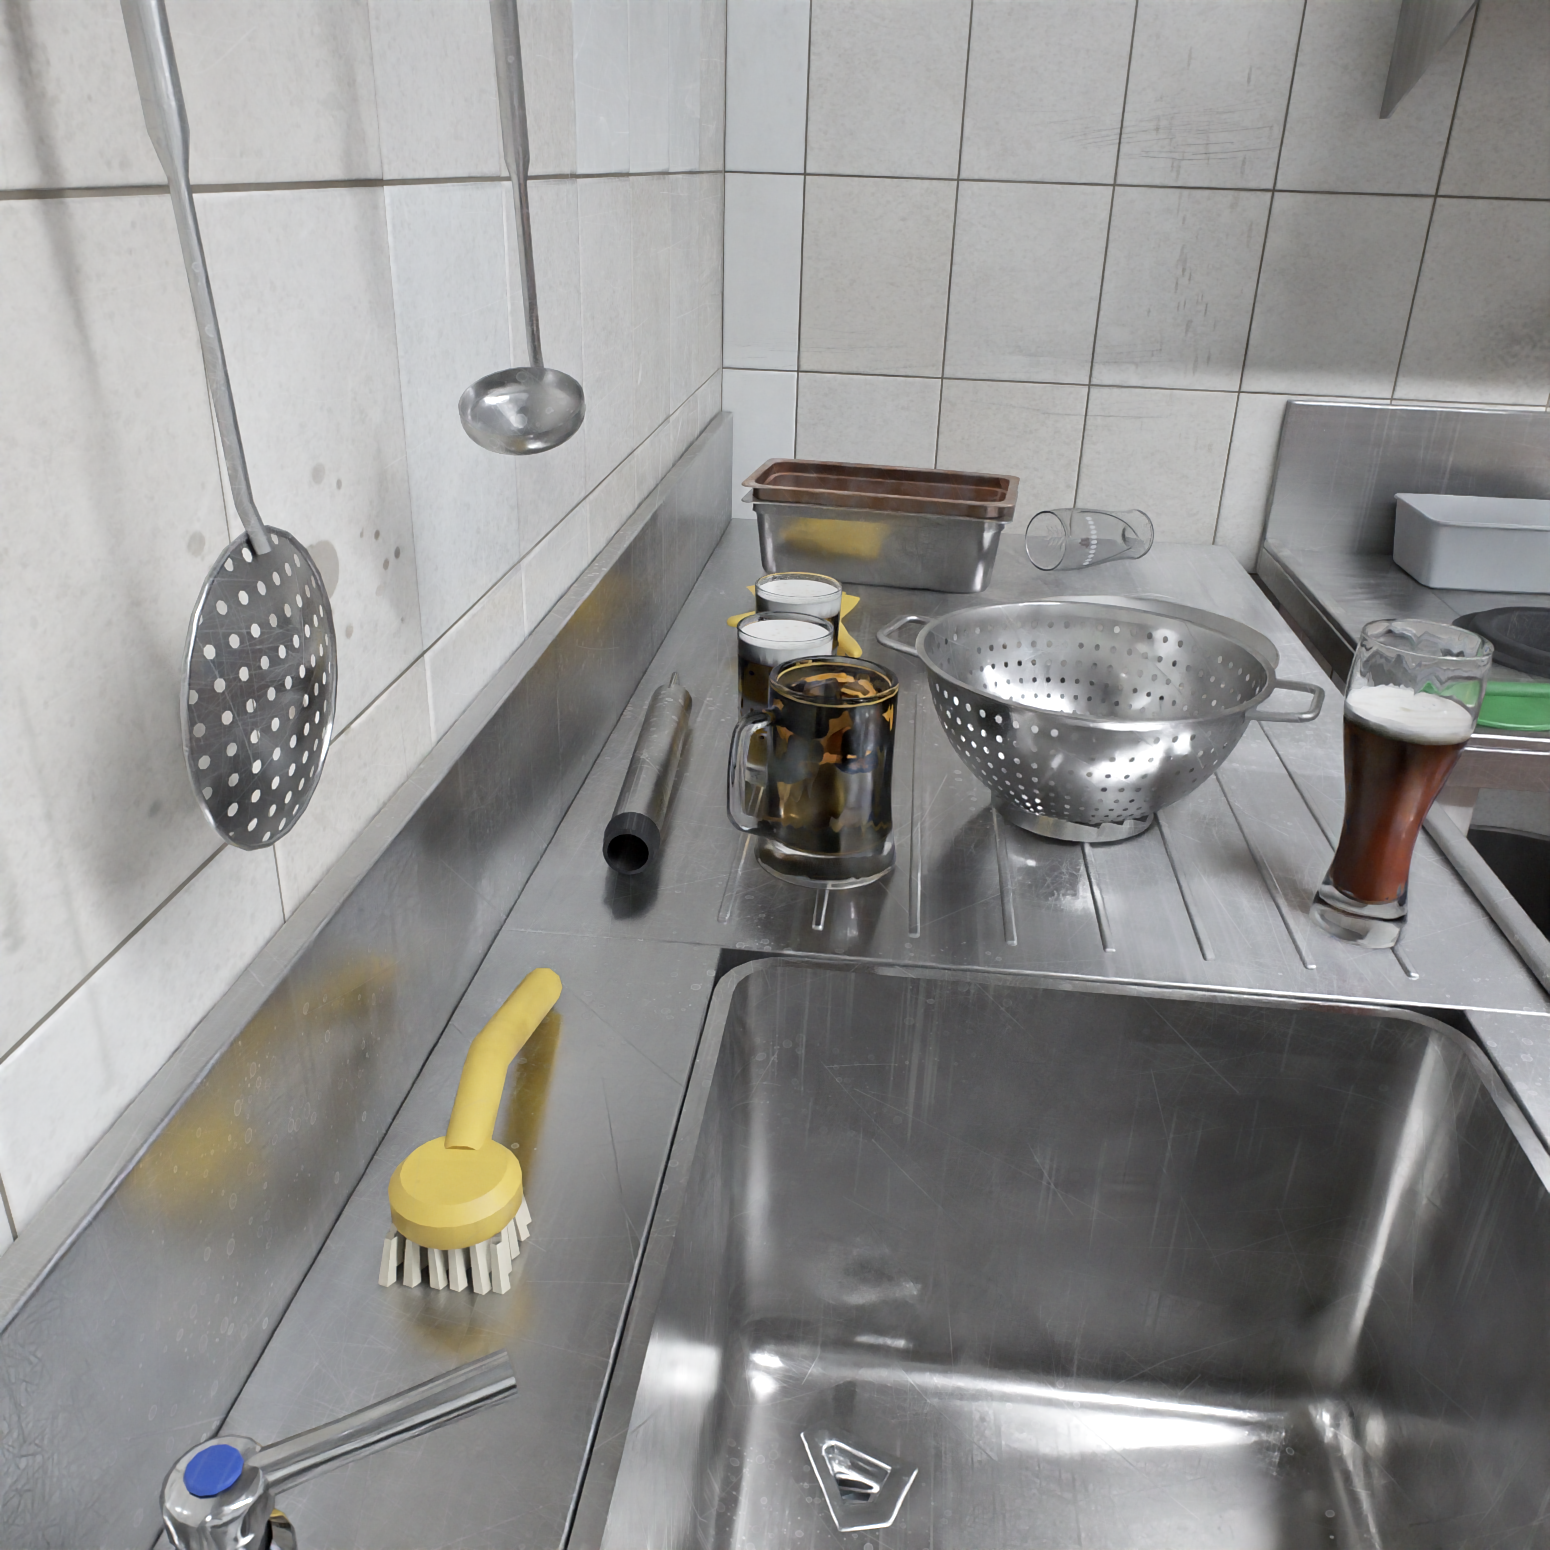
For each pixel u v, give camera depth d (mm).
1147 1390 967
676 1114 721
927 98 1689
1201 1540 871
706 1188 762
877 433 1868
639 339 1298
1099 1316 954
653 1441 618
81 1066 461
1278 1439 942
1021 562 1748
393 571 713
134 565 472
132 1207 461
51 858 436
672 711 1145
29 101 399
